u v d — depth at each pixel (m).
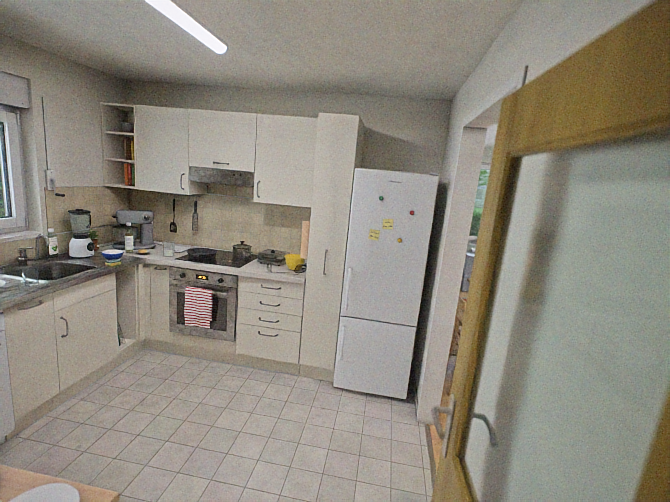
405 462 2.279
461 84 2.515
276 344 3.039
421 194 2.550
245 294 2.996
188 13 1.717
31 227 2.772
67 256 2.871
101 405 2.542
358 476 2.139
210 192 3.479
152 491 1.920
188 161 3.119
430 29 1.673
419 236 2.608
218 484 1.998
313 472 2.138
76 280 2.378
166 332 3.189
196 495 1.920
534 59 1.166
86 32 2.154
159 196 3.572
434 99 3.018
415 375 3.169
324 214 2.761
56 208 2.846
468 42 1.781
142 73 3.063
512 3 1.376
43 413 2.374
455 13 1.496
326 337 2.953
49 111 2.704
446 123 3.038
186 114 3.041
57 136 2.792
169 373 3.000
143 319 3.177
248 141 3.000
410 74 2.393
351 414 2.693
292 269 3.063
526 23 1.292
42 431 2.259
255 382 2.985
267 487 2.008
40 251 2.757
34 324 2.165
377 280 2.720
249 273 2.911
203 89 3.311
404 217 2.599
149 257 3.063
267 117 2.938
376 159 3.184
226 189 3.448
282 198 3.047
